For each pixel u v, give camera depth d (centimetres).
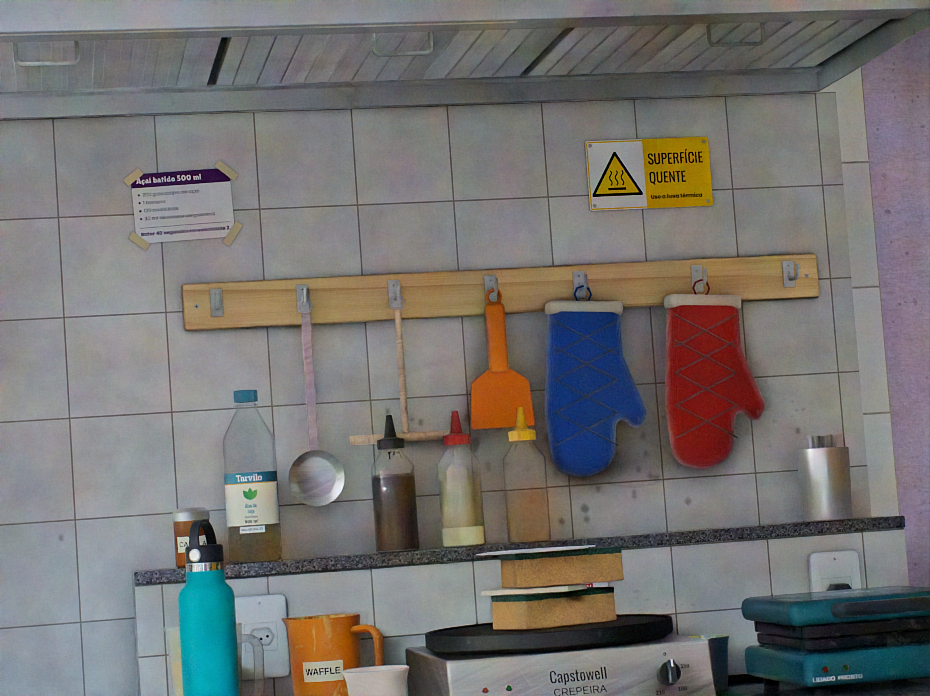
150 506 315.7
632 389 325.5
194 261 320.2
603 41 305.8
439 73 319.9
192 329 317.8
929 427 340.2
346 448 321.8
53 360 315.0
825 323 337.5
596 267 329.9
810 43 317.1
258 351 320.7
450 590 309.1
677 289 331.9
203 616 273.3
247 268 321.5
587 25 294.5
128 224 318.8
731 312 329.3
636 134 334.7
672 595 315.1
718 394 327.8
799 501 334.1
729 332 329.0
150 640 300.7
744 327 335.0
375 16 271.1
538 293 327.8
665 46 312.9
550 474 327.2
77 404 315.1
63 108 317.4
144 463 316.1
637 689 267.0
